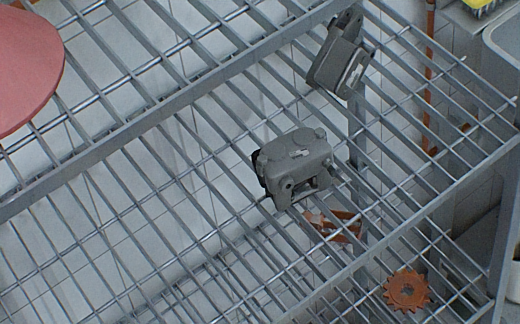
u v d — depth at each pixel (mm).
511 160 1156
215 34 1284
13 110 653
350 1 731
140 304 1444
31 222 1254
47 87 672
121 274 1453
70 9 760
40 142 656
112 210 1088
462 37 1722
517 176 1161
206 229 1535
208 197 1488
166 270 1527
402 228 1022
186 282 1585
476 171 1066
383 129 1722
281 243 1715
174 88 1212
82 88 1179
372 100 1641
